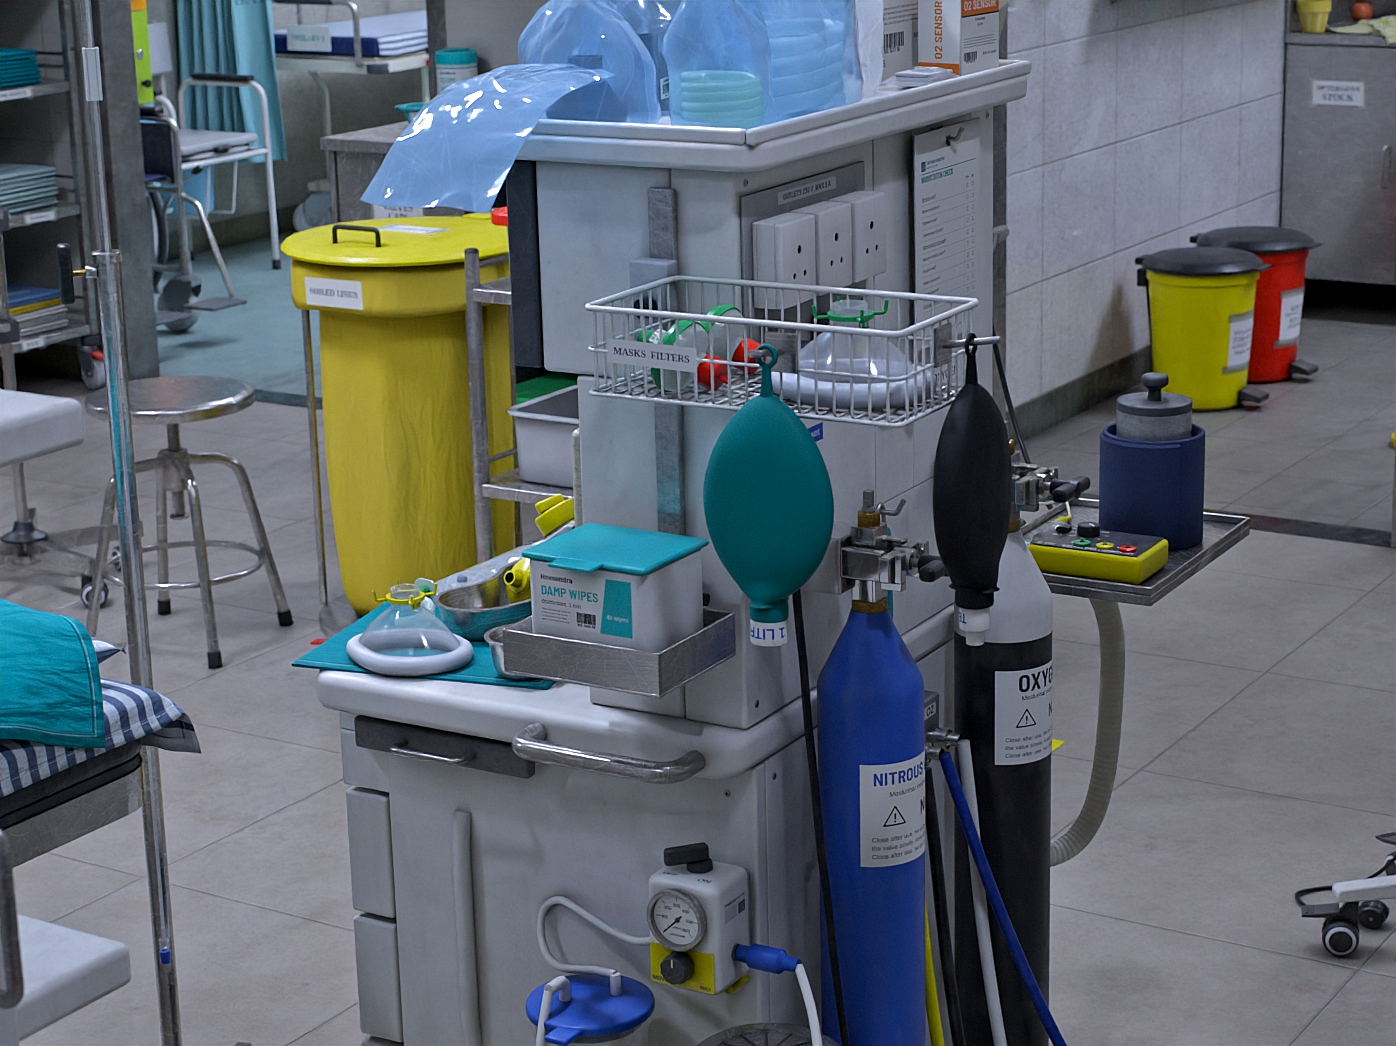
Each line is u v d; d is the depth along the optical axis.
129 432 3.084
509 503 5.132
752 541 2.158
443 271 4.861
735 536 2.167
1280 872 4.279
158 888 3.223
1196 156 7.807
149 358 8.027
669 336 2.229
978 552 2.169
